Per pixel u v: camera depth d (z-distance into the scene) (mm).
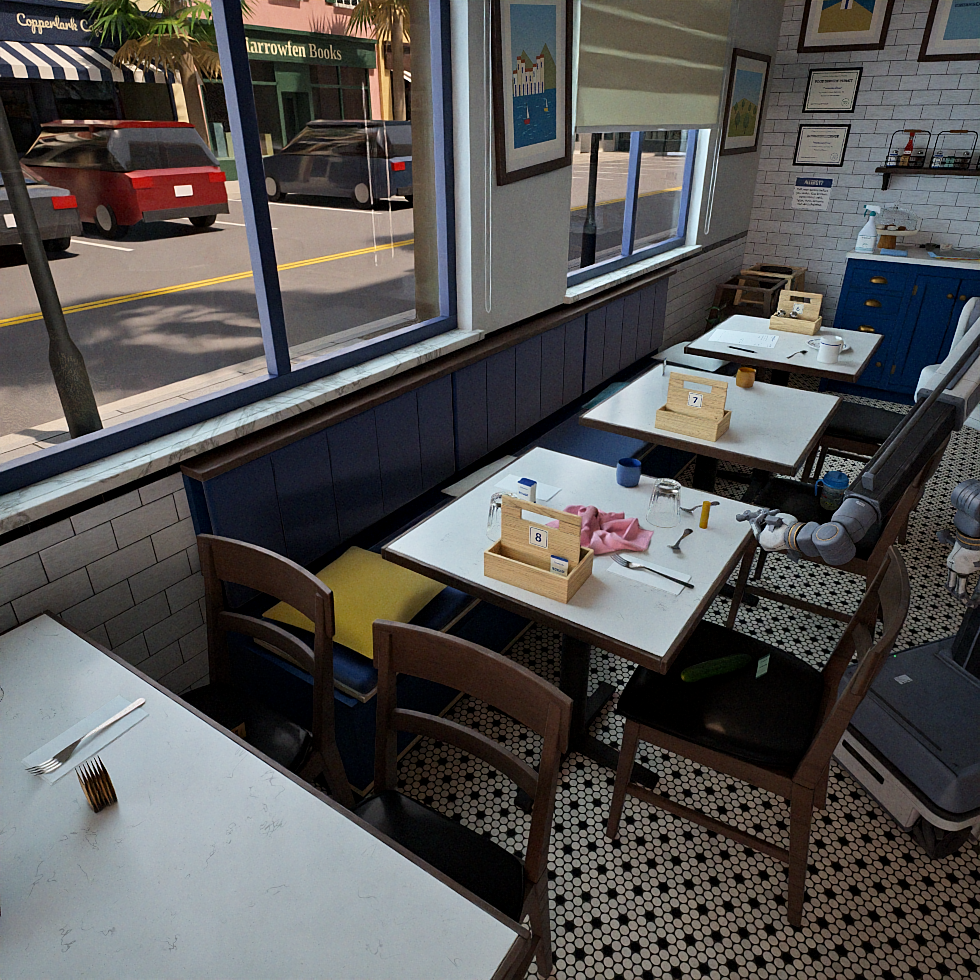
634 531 1691
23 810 1014
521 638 2488
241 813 1010
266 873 930
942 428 1437
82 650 1318
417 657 1299
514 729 2118
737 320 3470
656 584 1502
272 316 1861
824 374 2797
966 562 1364
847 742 1903
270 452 1825
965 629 1926
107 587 1601
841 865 1734
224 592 1852
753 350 3023
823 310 4969
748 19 3973
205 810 1014
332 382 2032
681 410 2255
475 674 1251
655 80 3170
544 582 1451
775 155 4764
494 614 2139
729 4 3653
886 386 4496
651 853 1762
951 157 4122
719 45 3678
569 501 1832
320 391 1965
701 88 3626
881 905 1646
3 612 1424
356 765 1756
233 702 1601
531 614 1441
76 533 1507
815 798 1866
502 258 2567
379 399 2079
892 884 1692
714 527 1717
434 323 2438
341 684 1694
